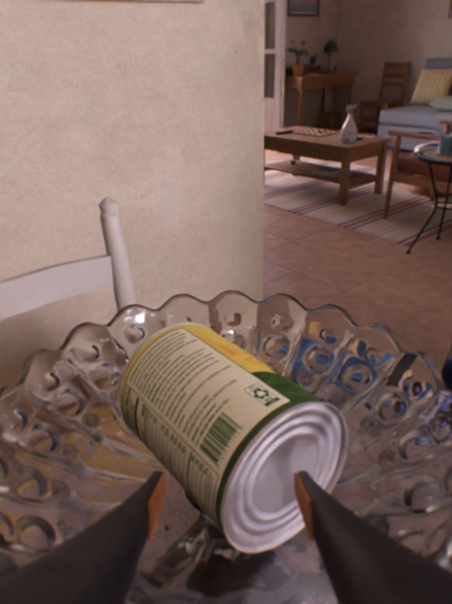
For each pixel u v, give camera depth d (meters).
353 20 6.348
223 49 1.265
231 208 1.466
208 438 0.214
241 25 1.275
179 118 1.252
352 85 6.326
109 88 1.111
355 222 3.366
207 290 1.517
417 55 5.855
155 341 0.273
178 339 0.269
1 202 1.046
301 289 2.486
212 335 0.278
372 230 3.214
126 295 0.720
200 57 1.231
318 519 0.127
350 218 3.446
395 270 2.654
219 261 1.508
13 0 0.935
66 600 0.083
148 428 0.250
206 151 1.339
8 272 1.105
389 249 2.923
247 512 0.215
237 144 1.399
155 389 0.250
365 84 6.501
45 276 0.655
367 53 6.342
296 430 0.217
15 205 1.066
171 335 0.274
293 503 0.235
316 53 6.463
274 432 0.208
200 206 1.390
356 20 6.316
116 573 0.098
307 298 2.397
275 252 2.939
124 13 1.076
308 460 0.231
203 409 0.224
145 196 1.265
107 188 1.190
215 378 0.235
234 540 0.216
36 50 0.990
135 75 1.139
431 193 3.735
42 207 1.105
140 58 1.133
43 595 0.083
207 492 0.210
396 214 3.492
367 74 6.434
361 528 0.113
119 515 0.123
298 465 0.228
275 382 0.229
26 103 1.011
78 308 1.250
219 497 0.203
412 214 3.481
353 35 6.414
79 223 1.175
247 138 1.415
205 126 1.310
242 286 1.611
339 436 0.240
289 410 0.207
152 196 1.278
